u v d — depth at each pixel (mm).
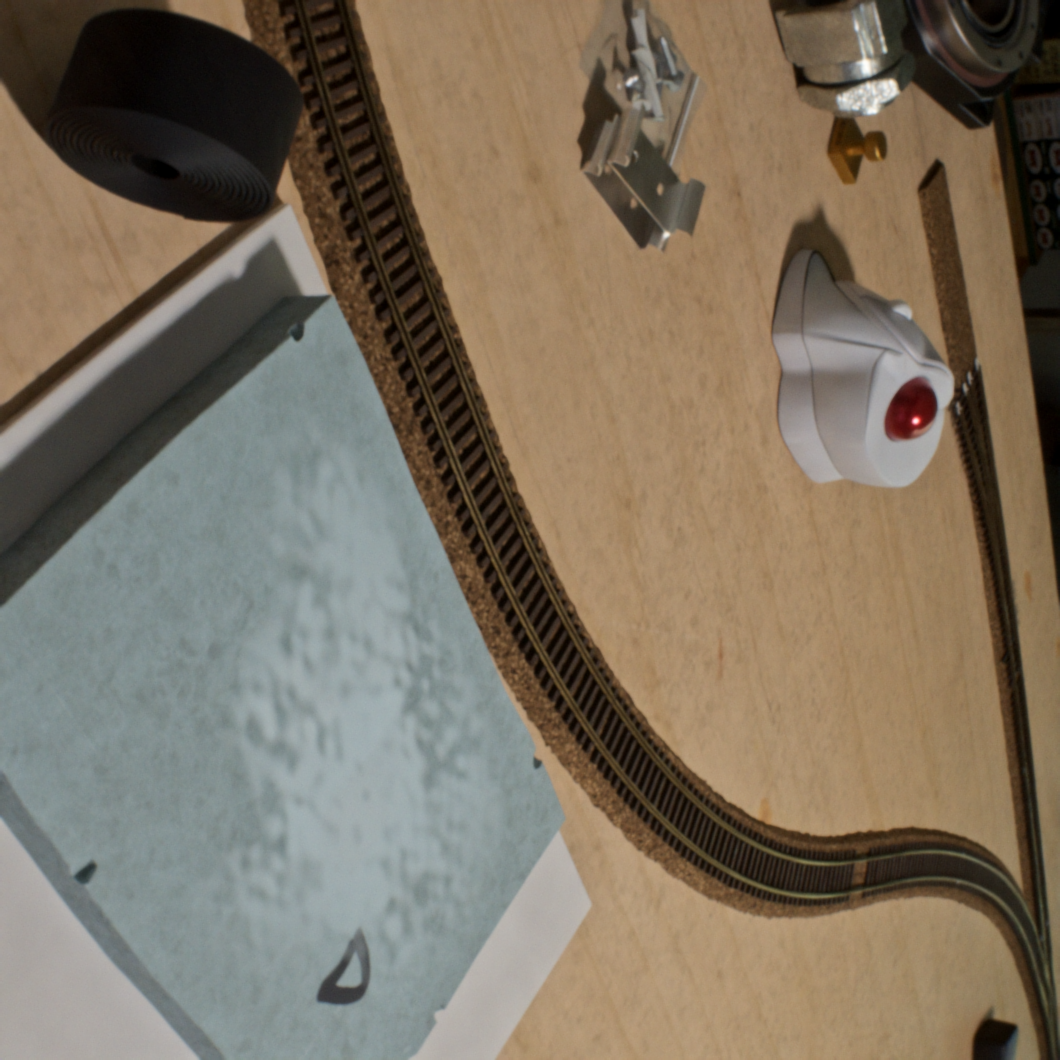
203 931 353
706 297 596
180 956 347
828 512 718
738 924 668
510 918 501
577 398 520
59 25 322
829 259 699
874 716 794
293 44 382
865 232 736
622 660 560
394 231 420
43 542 315
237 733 359
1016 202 2715
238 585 356
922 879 865
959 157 859
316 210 398
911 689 843
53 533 317
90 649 319
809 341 640
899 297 783
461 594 433
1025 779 1061
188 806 347
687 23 568
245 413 354
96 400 338
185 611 342
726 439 619
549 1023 536
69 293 333
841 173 700
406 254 425
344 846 395
